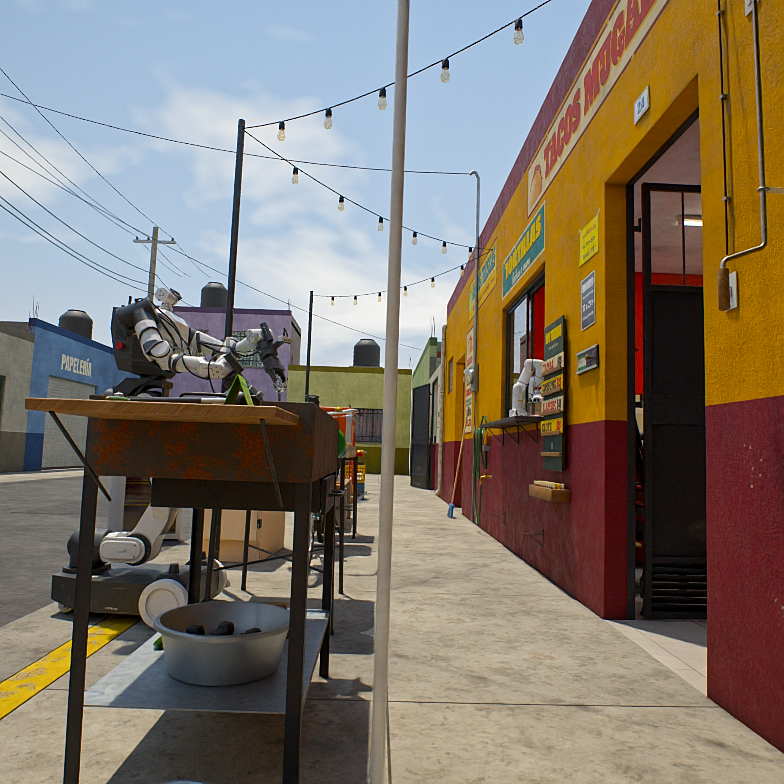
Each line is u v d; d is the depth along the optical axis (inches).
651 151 111.43
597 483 123.59
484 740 65.83
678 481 120.19
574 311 142.48
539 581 151.63
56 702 71.08
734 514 75.55
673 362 122.39
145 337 103.88
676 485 120.11
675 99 94.99
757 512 70.92
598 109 130.10
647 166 117.01
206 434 52.57
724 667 76.15
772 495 68.30
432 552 190.99
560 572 145.76
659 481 120.11
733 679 74.10
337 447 85.76
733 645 74.47
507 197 226.01
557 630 109.00
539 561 164.69
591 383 129.30
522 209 200.45
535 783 57.27
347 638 100.51
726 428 78.09
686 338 122.90
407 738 65.75
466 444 308.81
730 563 75.95
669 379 122.05
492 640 101.99
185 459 52.33
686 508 119.73
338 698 75.88
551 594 137.62
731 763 61.80
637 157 113.90
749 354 73.67
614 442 120.49
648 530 118.48
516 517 193.60
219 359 102.22
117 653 88.84
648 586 117.48
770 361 69.57
